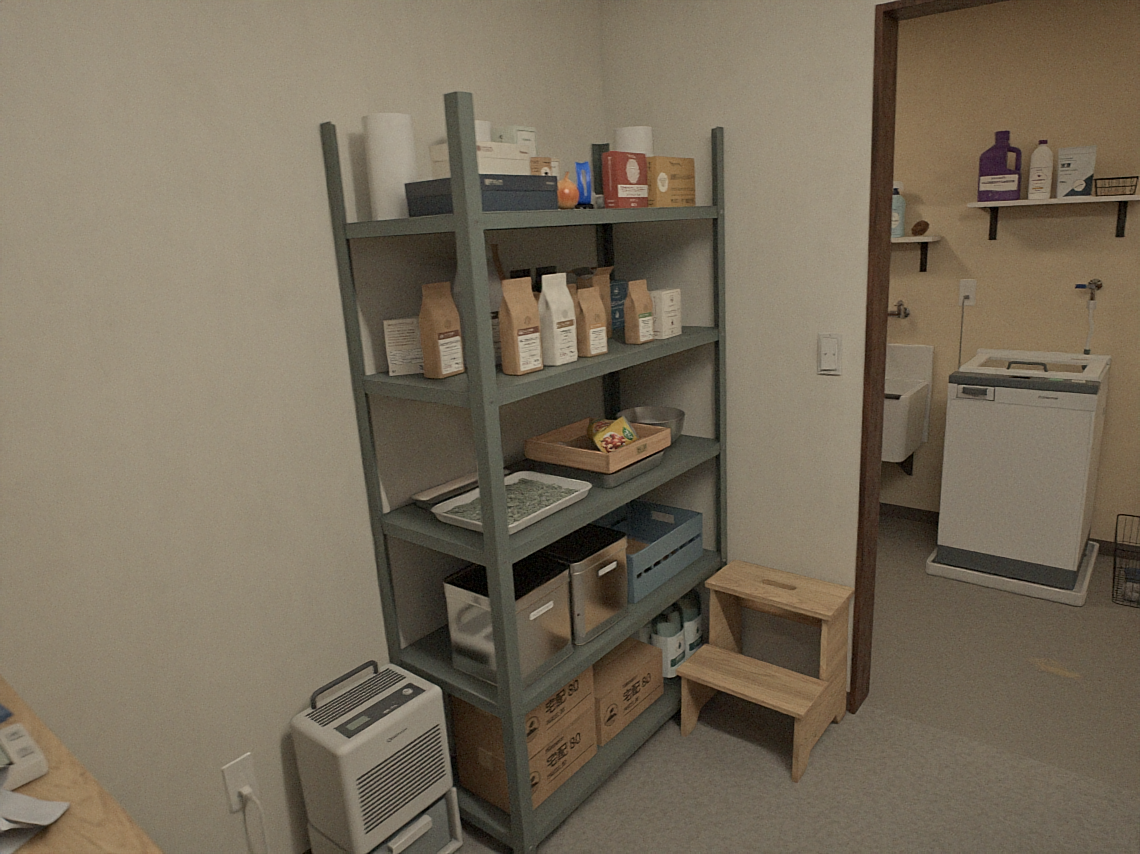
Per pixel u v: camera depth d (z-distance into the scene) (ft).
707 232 7.668
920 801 6.617
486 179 5.009
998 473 9.929
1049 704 7.788
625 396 8.797
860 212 6.693
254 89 5.127
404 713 5.729
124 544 4.810
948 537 10.528
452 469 6.981
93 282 4.500
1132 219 9.900
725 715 7.978
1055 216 10.441
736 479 8.126
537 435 7.214
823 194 6.858
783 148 6.987
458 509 6.260
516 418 7.580
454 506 6.306
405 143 5.517
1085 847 5.992
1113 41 9.578
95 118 4.399
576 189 5.984
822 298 7.089
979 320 11.361
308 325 5.665
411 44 6.082
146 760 5.065
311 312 5.672
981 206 10.413
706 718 7.948
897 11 6.187
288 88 5.316
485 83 6.748
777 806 6.678
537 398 7.793
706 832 6.439
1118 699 7.780
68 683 4.633
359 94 5.768
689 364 8.161
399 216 5.592
